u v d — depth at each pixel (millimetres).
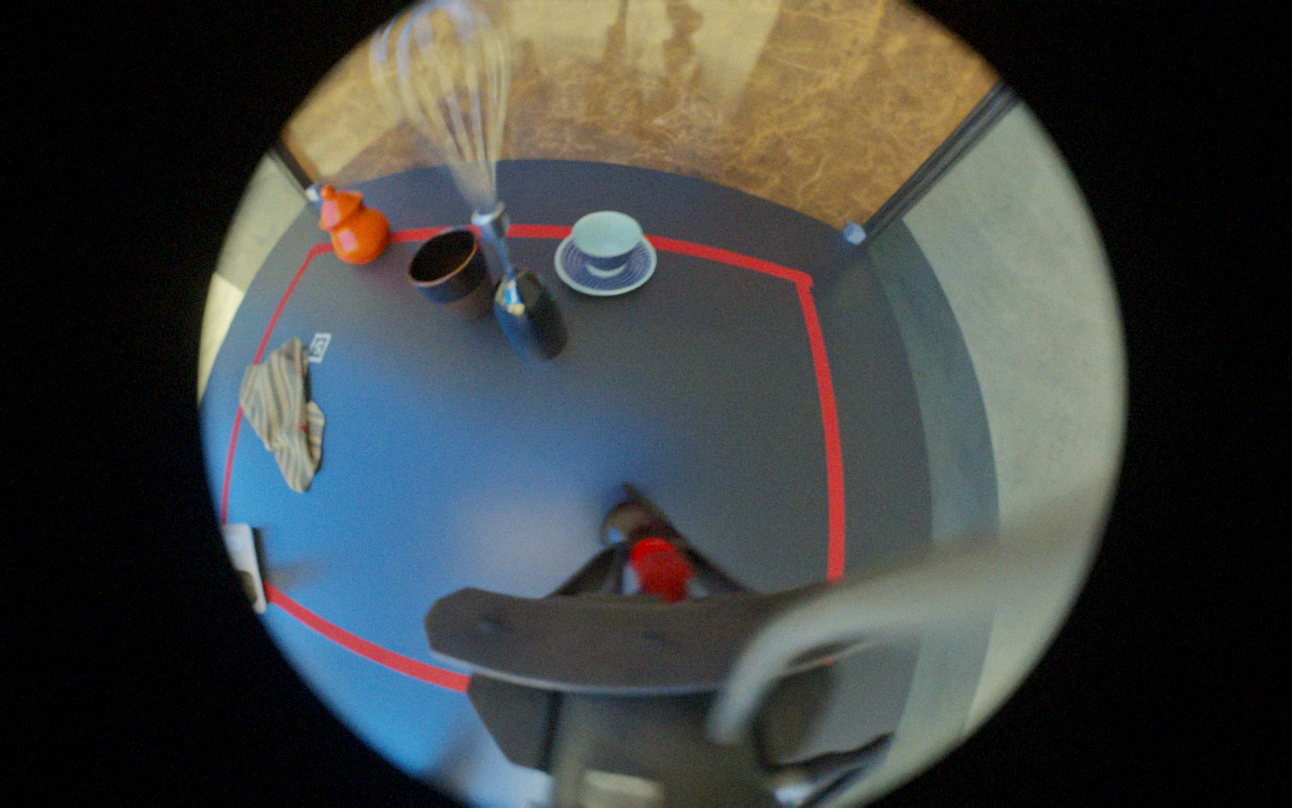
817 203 459
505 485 227
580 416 264
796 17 136
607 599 55
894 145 280
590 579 95
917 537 300
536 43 182
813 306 387
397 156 290
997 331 330
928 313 516
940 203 416
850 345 381
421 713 107
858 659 222
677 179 432
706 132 349
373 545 168
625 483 235
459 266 242
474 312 249
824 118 281
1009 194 227
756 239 412
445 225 303
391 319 245
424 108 224
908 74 153
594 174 394
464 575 189
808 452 304
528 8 126
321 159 199
